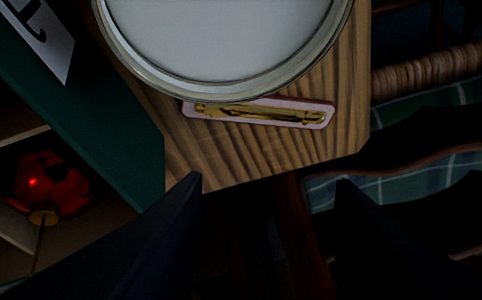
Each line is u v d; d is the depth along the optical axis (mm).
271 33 143
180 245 75
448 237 378
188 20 135
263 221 1598
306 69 144
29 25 137
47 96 135
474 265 630
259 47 147
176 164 263
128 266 54
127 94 205
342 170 482
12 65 122
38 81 132
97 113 166
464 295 50
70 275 52
